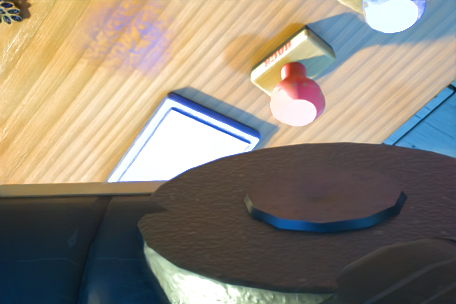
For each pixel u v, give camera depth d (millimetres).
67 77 485
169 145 504
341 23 457
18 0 450
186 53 472
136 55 473
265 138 516
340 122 506
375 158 51
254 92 491
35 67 480
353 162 50
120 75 483
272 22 457
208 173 51
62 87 490
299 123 420
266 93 491
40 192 52
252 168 51
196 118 492
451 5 448
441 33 460
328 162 51
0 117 507
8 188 54
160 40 466
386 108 498
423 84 485
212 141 502
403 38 463
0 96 496
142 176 523
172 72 481
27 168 537
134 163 515
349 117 503
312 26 458
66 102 498
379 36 462
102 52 472
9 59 477
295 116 415
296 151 54
